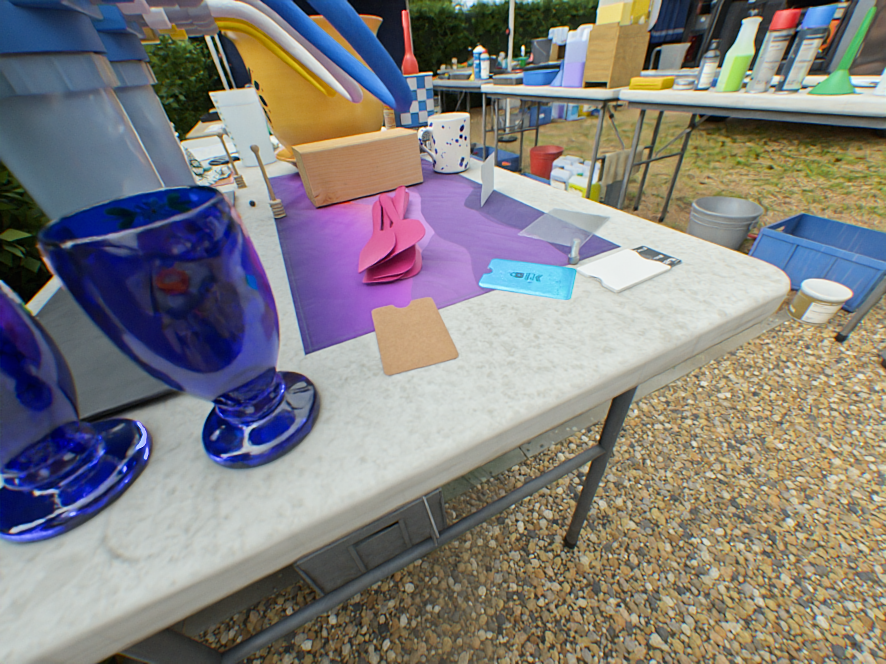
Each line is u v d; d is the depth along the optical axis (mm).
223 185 781
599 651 663
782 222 1547
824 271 1374
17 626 158
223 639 720
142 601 163
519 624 704
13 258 642
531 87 2103
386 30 5714
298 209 599
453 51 6557
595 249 397
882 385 1080
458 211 529
